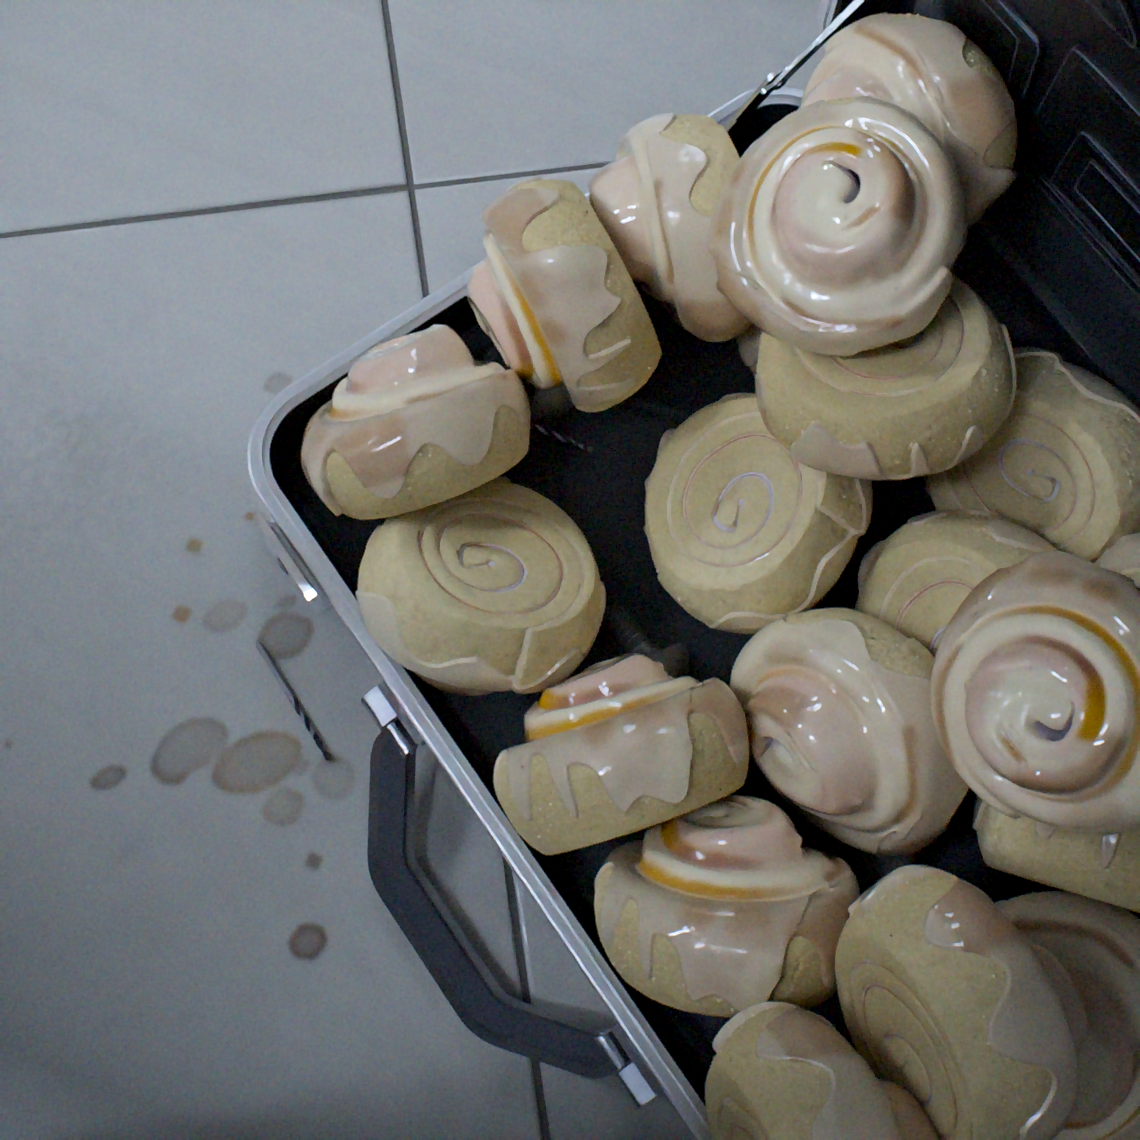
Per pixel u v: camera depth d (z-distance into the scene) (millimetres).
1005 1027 673
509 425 833
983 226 906
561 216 829
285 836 852
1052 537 843
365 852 850
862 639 795
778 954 737
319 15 1013
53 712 870
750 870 766
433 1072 816
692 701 782
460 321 931
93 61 1000
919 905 703
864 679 781
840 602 889
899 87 830
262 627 887
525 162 984
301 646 884
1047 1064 674
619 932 769
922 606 828
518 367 857
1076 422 823
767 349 827
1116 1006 752
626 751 766
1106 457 819
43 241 959
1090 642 724
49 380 931
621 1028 783
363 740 869
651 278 864
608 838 772
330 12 1014
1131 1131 762
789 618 825
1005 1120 676
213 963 831
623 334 829
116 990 826
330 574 849
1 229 962
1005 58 836
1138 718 712
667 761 763
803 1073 692
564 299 818
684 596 845
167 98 992
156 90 994
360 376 849
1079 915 767
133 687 875
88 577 894
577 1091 814
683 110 997
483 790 818
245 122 988
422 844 852
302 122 989
